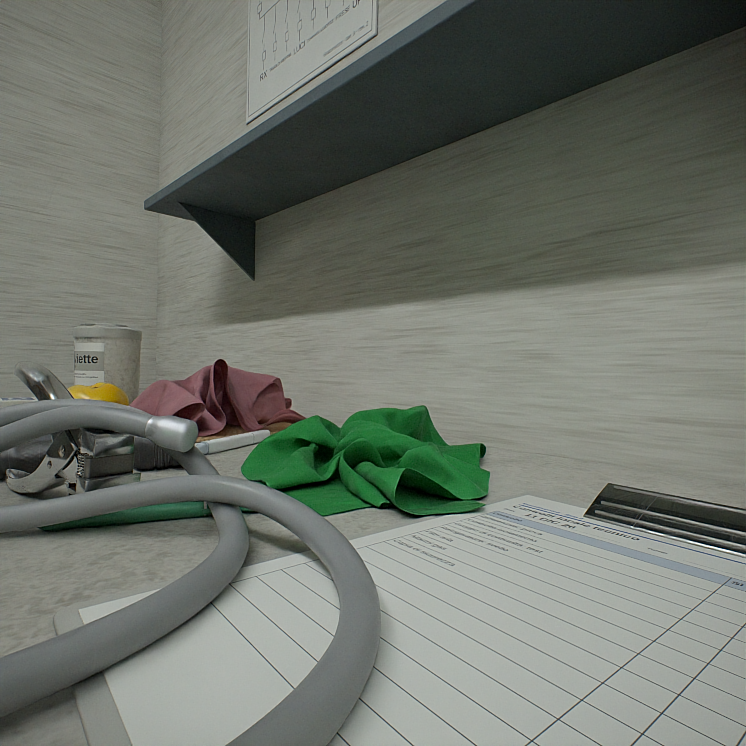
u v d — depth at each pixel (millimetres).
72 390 753
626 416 520
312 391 918
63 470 320
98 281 1372
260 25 1062
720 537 267
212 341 1217
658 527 287
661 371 497
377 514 330
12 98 1230
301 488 393
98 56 1363
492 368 639
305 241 940
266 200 937
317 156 739
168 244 1425
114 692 140
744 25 447
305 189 876
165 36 1459
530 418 600
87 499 274
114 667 151
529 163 604
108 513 295
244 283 1106
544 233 589
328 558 206
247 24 1109
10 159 1229
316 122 637
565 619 186
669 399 491
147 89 1456
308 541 225
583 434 553
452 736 125
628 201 521
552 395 580
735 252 454
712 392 466
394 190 770
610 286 534
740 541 260
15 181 1237
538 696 141
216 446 551
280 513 243
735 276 454
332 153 728
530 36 467
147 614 159
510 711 135
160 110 1481
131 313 1434
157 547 263
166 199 942
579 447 556
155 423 291
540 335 592
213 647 163
